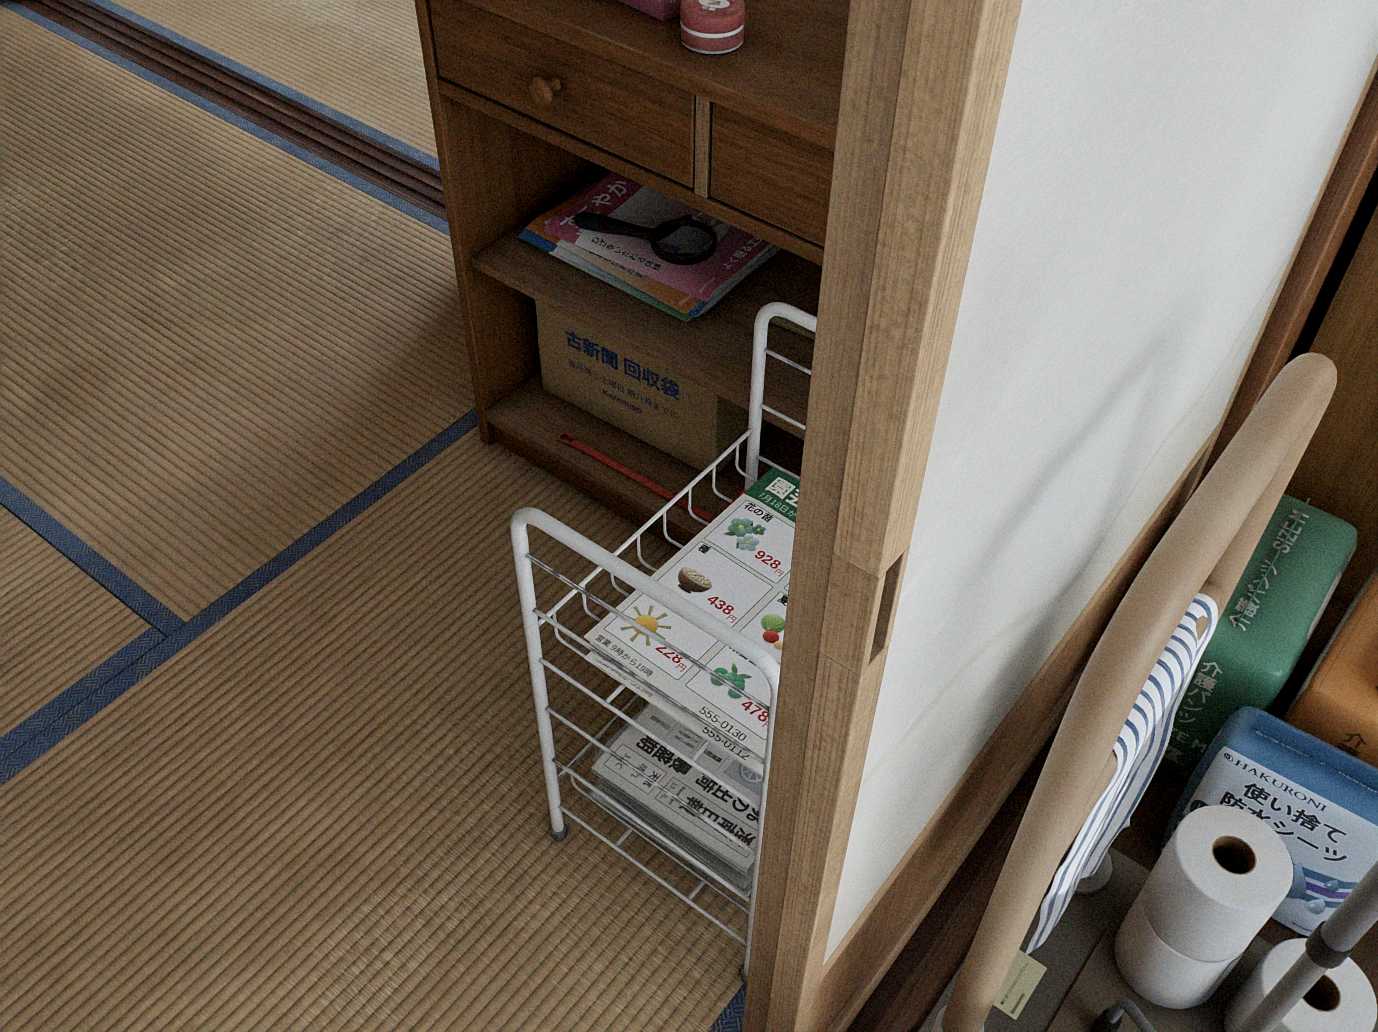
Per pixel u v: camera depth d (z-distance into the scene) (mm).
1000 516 833
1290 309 1481
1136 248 790
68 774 1620
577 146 1484
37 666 1734
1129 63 604
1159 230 818
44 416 2073
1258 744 1374
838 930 1070
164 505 1941
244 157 2608
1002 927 1002
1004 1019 1417
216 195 2513
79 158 2598
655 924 1494
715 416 1801
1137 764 1080
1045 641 1251
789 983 1069
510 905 1508
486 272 1781
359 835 1567
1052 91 537
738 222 1391
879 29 496
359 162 2603
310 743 1656
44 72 2836
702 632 1305
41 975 1442
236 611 1803
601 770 1458
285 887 1519
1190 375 1205
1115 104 616
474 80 1532
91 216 2459
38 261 2358
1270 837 1297
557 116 1477
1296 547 1552
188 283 2319
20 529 1904
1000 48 467
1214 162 856
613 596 1832
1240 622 1475
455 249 1768
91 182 2539
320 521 1924
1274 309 1494
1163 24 619
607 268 1731
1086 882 1521
